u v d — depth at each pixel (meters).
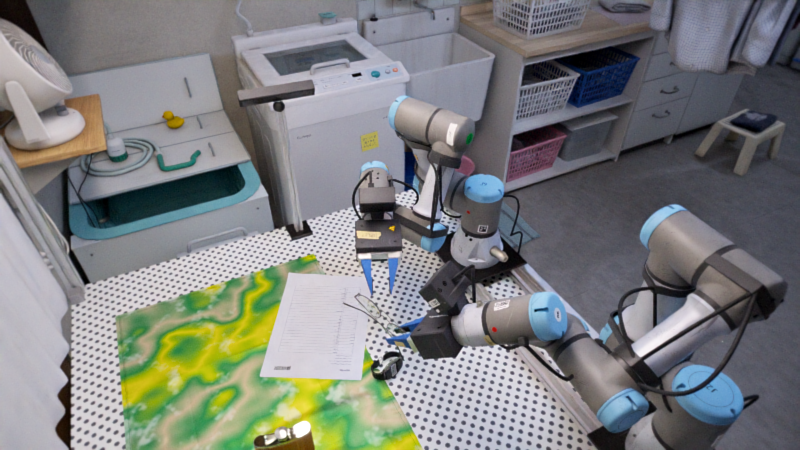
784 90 3.931
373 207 0.930
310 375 1.055
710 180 3.011
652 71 2.820
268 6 2.272
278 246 1.369
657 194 2.908
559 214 2.774
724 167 3.116
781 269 2.435
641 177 3.041
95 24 2.022
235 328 1.154
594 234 2.643
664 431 0.802
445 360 1.083
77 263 1.835
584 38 2.449
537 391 1.025
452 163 0.998
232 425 0.973
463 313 0.736
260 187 1.923
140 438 0.955
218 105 2.364
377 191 0.923
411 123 1.021
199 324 1.164
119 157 2.025
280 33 2.181
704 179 3.019
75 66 2.073
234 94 2.428
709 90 3.165
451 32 2.706
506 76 2.519
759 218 2.733
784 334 2.139
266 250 1.357
